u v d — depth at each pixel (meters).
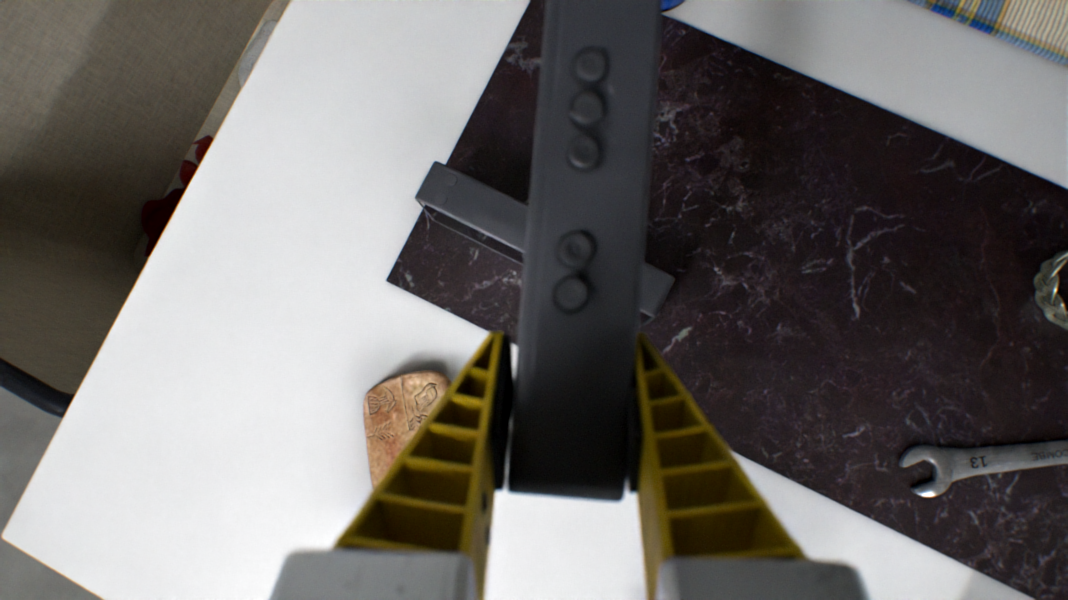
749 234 0.417
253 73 0.454
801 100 0.425
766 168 0.421
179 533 0.419
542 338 0.139
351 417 0.421
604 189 0.140
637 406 0.134
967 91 0.422
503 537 0.407
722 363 0.409
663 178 0.425
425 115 0.443
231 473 0.422
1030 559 0.384
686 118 0.429
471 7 0.450
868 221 0.414
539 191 0.141
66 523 0.425
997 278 0.404
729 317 0.412
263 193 0.443
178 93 1.204
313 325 0.430
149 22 1.081
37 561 1.339
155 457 0.426
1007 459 0.386
